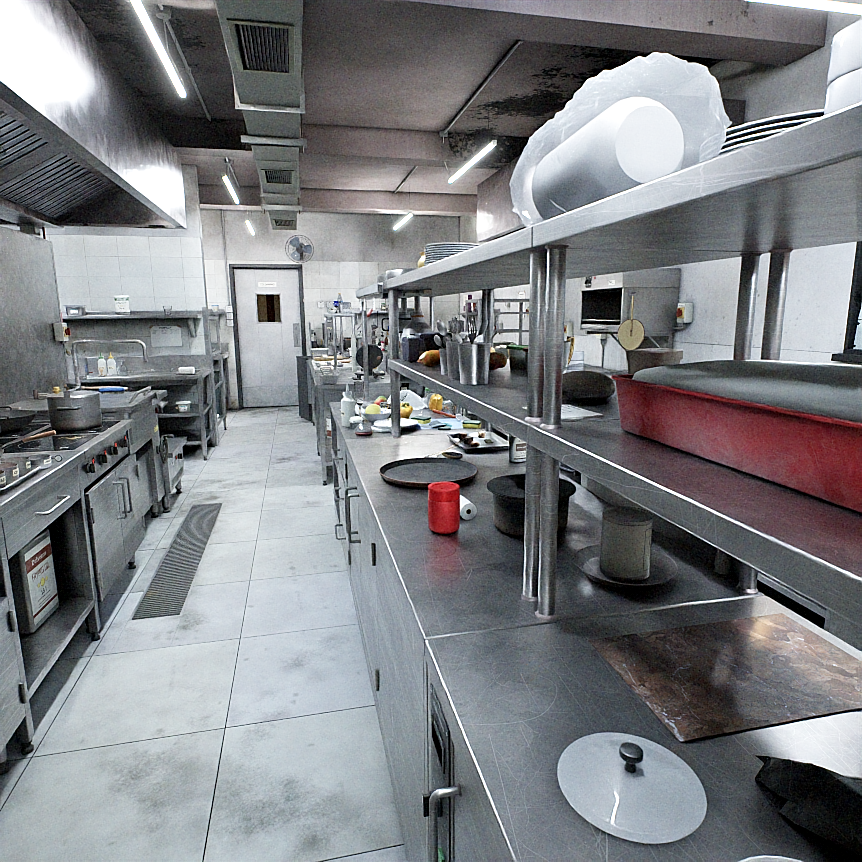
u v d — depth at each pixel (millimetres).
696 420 807
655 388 890
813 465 628
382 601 1644
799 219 728
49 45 2053
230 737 2022
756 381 752
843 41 647
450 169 6277
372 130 4859
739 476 726
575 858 619
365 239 9056
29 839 1634
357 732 2041
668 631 1054
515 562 1356
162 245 6060
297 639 2630
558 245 974
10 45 1757
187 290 6189
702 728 808
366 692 2257
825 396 644
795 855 621
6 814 1717
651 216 696
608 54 3510
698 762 750
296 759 1920
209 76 3783
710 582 1247
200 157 5718
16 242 3781
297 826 1668
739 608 1137
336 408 3602
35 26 1944
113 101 2792
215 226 8560
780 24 2848
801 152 477
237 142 4655
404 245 9202
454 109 4433
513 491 1510
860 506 581
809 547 506
